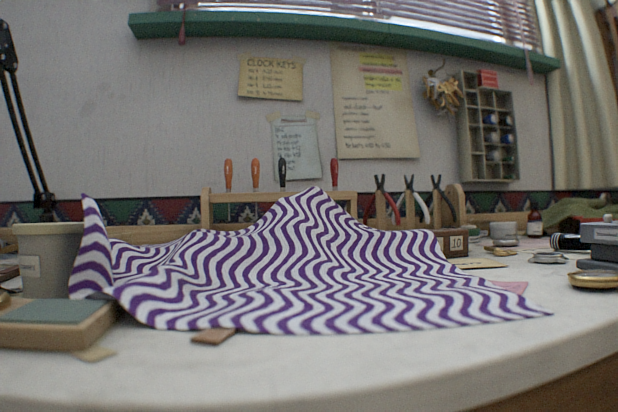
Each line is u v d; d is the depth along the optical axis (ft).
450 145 2.853
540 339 0.505
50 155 2.233
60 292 0.818
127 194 2.350
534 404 0.512
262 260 1.244
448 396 0.447
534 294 0.786
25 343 0.473
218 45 2.501
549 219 2.315
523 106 3.044
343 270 1.226
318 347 0.574
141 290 0.745
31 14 2.193
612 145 2.641
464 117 2.741
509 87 3.016
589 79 2.864
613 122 2.792
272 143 2.563
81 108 2.288
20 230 0.767
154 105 2.401
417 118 2.798
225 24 2.316
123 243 1.254
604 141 2.709
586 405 0.544
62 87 2.257
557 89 2.996
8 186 2.154
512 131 2.865
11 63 1.544
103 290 0.670
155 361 0.499
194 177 2.449
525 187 3.012
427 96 2.697
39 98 2.216
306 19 2.387
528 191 3.019
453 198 2.513
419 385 0.438
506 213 2.843
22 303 0.608
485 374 0.460
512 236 2.185
